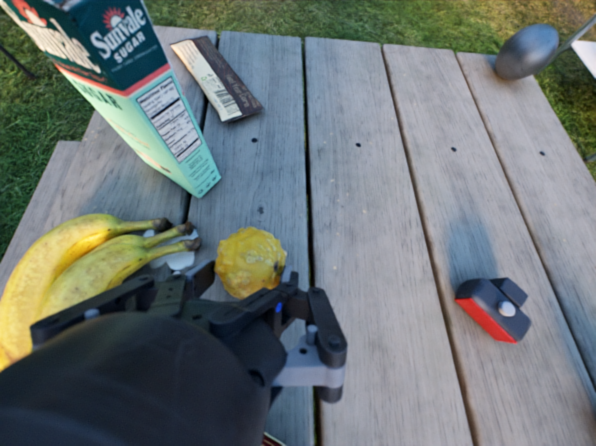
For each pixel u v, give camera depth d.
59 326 0.092
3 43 1.289
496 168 0.309
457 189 0.290
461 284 0.243
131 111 0.143
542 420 0.203
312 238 0.254
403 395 0.200
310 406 0.192
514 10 1.964
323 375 0.089
